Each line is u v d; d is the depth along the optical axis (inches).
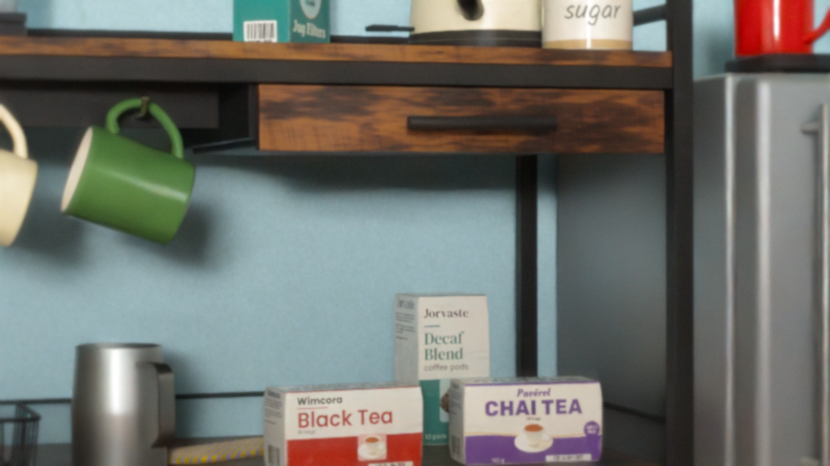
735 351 69.02
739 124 67.82
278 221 82.47
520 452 71.41
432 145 65.71
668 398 69.09
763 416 66.69
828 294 65.35
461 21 73.94
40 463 72.04
